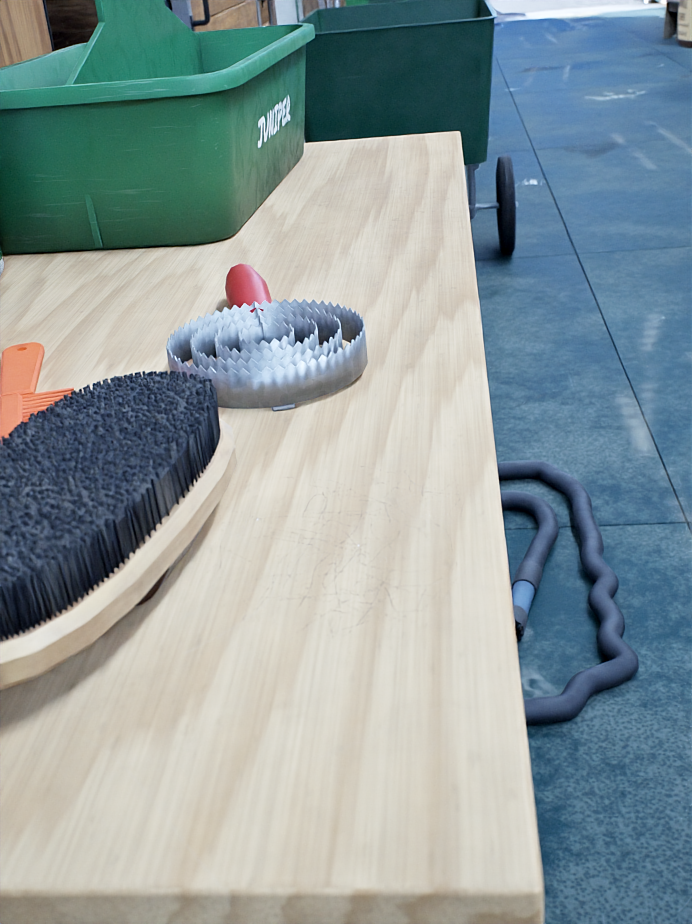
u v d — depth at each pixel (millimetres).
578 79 7257
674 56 7828
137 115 809
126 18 931
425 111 3252
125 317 715
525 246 3828
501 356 2913
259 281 675
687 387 2622
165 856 291
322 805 302
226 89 811
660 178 4550
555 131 5691
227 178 844
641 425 2458
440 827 291
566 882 1333
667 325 3007
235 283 675
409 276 739
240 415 552
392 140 1196
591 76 7325
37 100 804
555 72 7653
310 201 967
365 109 3261
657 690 1638
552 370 2794
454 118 3256
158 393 451
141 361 637
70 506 369
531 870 275
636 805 1436
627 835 1391
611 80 7086
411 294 703
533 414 2564
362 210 920
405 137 1205
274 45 935
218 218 853
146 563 370
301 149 1128
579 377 2737
